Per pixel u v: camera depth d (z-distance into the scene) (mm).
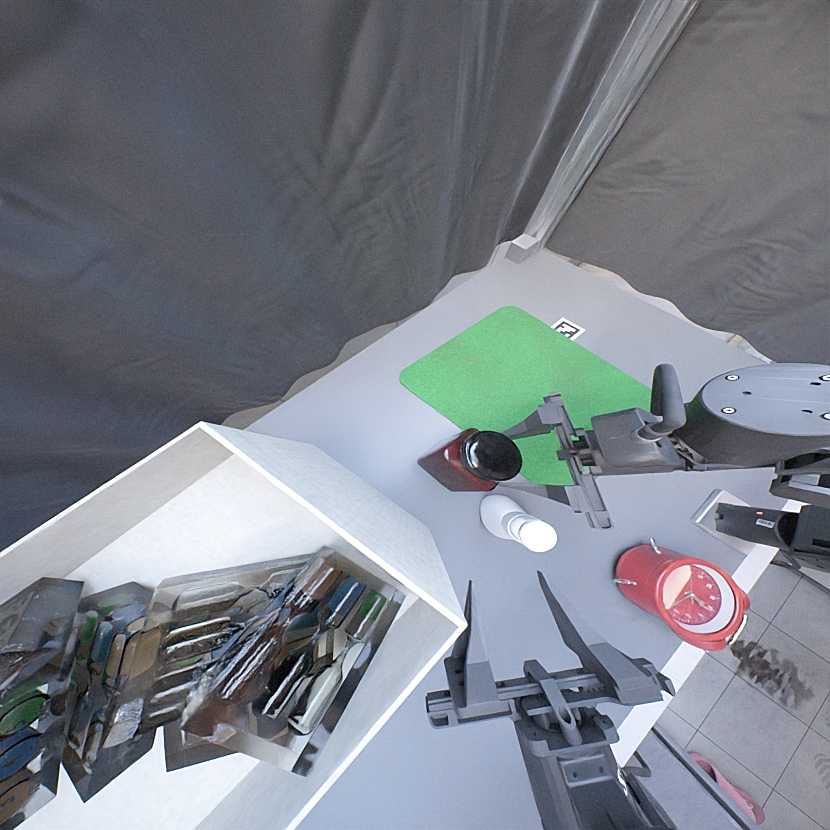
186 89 127
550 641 310
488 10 173
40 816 161
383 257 300
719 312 416
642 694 158
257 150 165
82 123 113
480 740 282
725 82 263
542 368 417
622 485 366
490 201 349
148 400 270
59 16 92
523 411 395
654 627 315
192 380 269
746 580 334
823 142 258
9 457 221
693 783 501
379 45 150
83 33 97
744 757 876
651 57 252
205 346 240
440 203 275
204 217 164
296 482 177
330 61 149
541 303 461
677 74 271
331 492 208
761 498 362
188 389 285
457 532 345
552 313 454
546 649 307
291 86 150
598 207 402
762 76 253
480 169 300
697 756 862
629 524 350
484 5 168
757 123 277
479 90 214
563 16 206
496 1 172
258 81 142
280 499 219
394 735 282
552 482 363
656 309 459
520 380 410
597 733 149
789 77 247
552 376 413
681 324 450
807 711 914
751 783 856
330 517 156
